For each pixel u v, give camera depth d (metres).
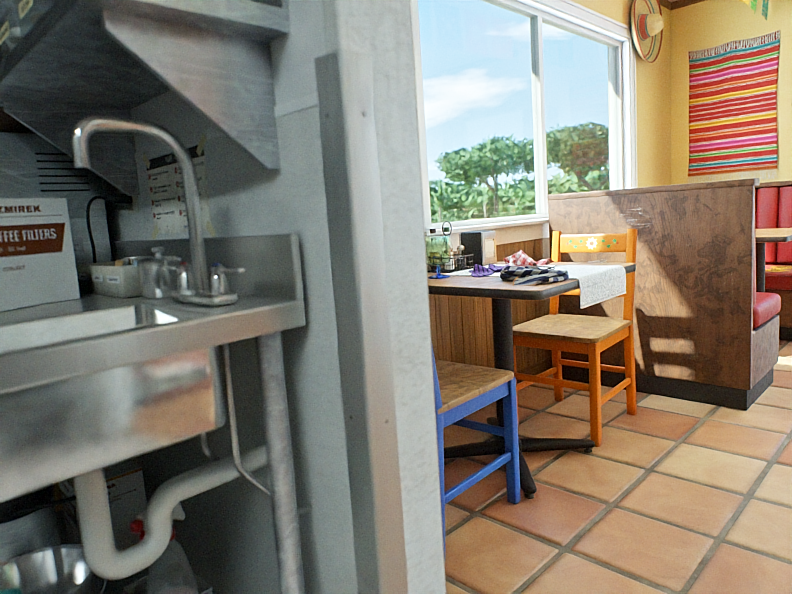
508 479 1.915
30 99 1.107
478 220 2.870
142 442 0.712
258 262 0.906
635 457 2.196
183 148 0.852
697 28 4.314
